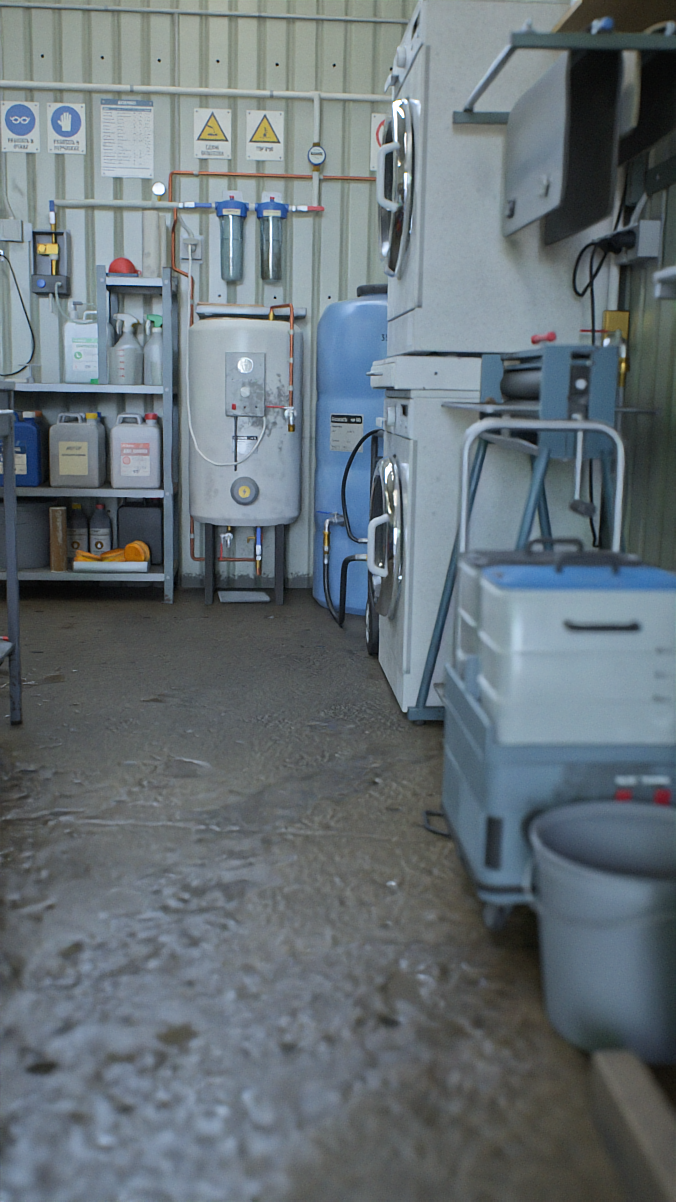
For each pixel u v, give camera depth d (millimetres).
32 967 1728
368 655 3817
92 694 3266
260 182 4790
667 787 1777
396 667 3221
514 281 2910
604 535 3111
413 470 2977
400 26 4708
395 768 2678
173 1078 1458
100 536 4859
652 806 1698
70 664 3613
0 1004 1626
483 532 3018
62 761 2678
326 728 2984
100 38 4639
